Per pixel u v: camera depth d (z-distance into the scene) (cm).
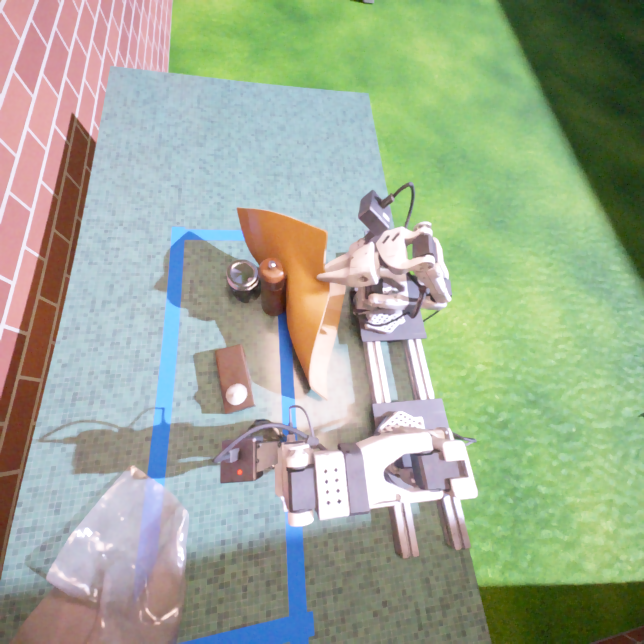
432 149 201.9
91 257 60.4
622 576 125.3
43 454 48.0
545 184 204.1
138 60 145.2
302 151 79.1
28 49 76.0
